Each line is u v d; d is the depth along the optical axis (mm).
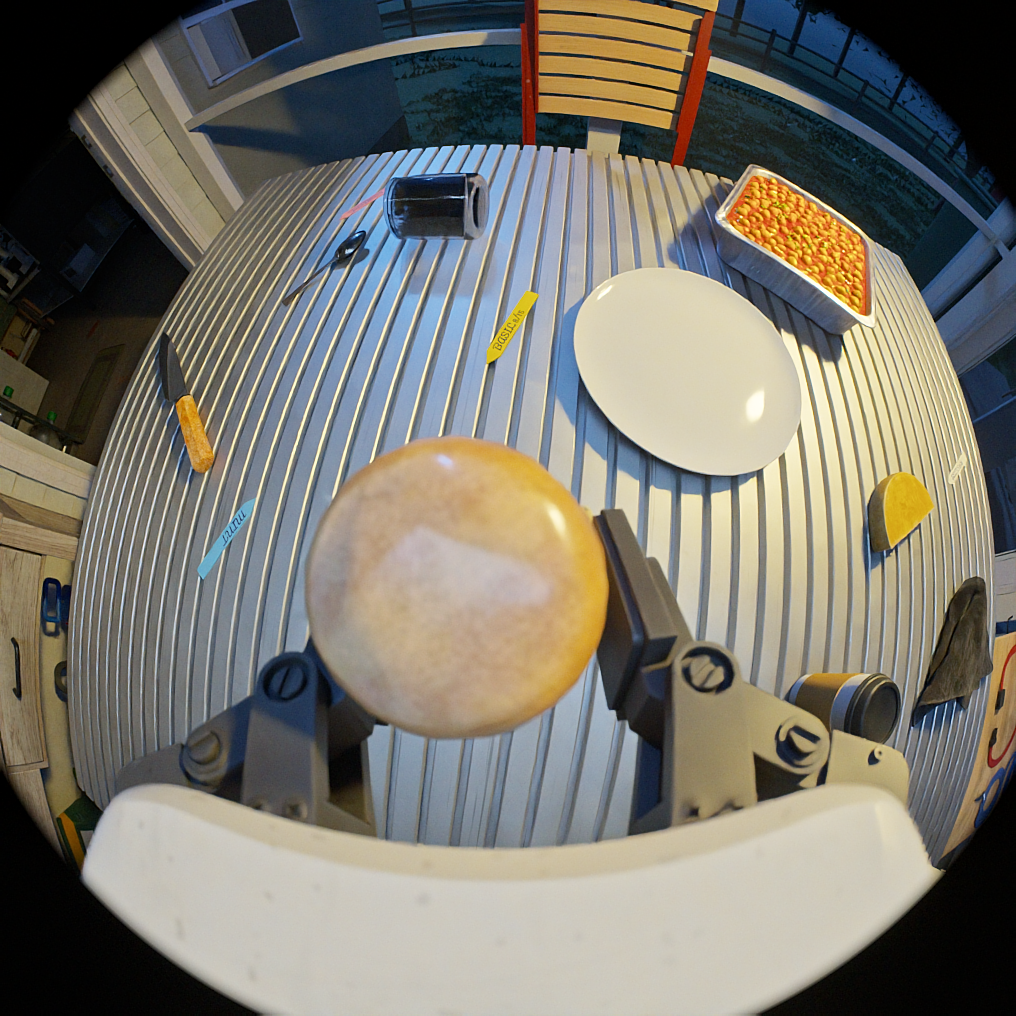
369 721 63
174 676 297
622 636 63
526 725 279
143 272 1666
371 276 423
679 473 335
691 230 450
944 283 661
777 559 305
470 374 371
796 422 324
